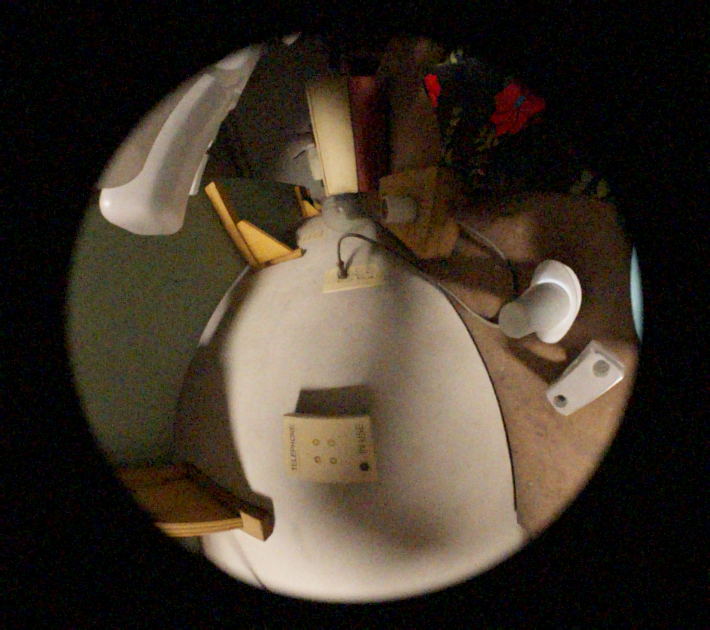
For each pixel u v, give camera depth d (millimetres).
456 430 75
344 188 251
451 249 136
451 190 74
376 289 213
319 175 310
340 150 156
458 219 99
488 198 54
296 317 194
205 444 59
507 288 70
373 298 201
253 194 270
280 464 69
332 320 183
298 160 860
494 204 52
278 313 205
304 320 189
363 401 115
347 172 211
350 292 215
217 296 200
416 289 204
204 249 150
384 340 155
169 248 70
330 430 81
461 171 63
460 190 70
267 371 142
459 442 66
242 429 89
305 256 335
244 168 677
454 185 67
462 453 57
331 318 186
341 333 169
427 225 113
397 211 121
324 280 237
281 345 165
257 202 305
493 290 89
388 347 149
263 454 74
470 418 78
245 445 76
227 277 231
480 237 81
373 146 149
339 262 205
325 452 69
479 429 66
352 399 117
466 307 121
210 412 94
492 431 58
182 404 87
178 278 100
